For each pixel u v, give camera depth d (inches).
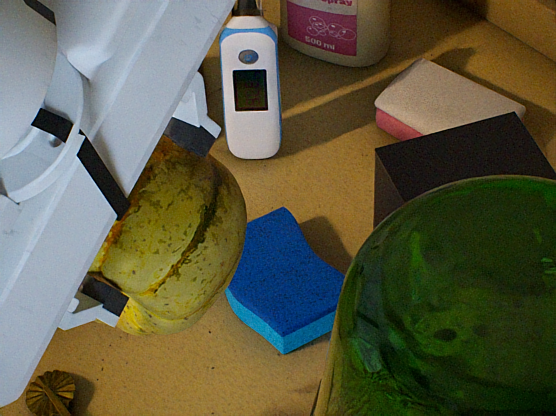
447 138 38.63
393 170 37.88
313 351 39.34
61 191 21.45
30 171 20.47
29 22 18.59
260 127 43.26
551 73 46.73
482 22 48.60
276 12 49.31
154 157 24.42
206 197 24.41
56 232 21.60
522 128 38.80
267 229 41.02
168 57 22.29
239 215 24.98
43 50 18.82
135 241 23.70
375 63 47.33
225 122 43.30
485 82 46.52
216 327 40.03
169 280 24.04
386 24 46.42
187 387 38.66
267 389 38.52
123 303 24.13
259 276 39.83
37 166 20.44
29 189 20.44
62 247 21.82
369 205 42.98
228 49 41.08
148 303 24.25
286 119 45.64
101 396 38.54
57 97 20.74
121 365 39.23
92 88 21.30
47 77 18.90
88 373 39.08
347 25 45.81
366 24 45.75
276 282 39.66
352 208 42.92
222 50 41.20
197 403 38.28
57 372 38.66
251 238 40.80
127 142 22.20
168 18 21.98
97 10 20.58
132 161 22.45
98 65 20.85
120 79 21.72
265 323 39.05
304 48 47.39
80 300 23.63
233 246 24.85
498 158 38.05
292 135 45.14
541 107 45.63
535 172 37.65
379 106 44.33
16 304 21.42
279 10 49.38
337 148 44.67
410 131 44.00
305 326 38.90
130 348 39.63
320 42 46.79
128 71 21.71
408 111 43.81
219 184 24.85
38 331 22.02
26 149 20.65
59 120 20.44
